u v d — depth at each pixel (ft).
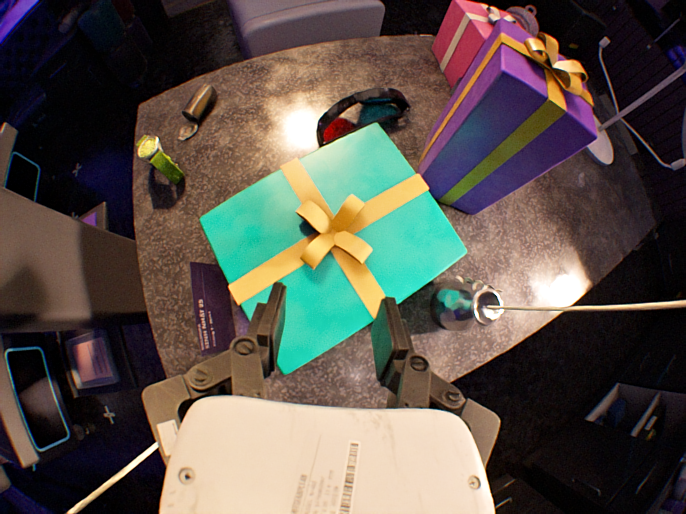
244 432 0.192
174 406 0.225
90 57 2.290
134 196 0.984
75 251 0.710
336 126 1.156
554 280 1.149
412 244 0.744
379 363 0.414
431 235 0.755
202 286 0.819
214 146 1.074
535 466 2.737
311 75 1.204
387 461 0.192
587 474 1.860
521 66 0.446
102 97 3.431
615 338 3.833
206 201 1.025
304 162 0.753
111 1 1.904
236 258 0.681
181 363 0.888
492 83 0.481
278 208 0.719
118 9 2.201
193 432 0.175
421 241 0.748
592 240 1.240
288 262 0.693
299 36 2.040
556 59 0.454
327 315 0.682
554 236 1.197
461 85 0.780
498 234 1.151
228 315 0.928
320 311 0.682
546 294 1.129
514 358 3.506
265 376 0.343
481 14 0.926
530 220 1.192
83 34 1.849
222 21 4.175
